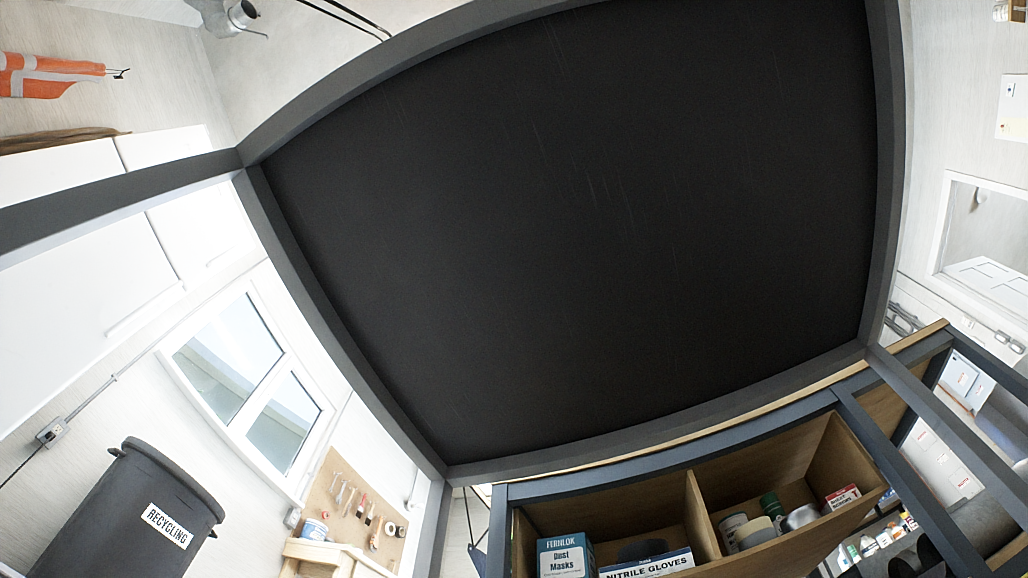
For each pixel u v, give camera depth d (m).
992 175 1.043
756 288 0.594
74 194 0.166
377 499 2.466
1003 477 0.234
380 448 2.808
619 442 0.745
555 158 0.492
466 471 0.818
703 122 0.452
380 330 0.642
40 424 0.501
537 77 0.431
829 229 0.524
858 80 0.372
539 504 1.026
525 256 0.570
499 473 0.792
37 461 0.457
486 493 3.058
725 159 0.479
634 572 0.684
